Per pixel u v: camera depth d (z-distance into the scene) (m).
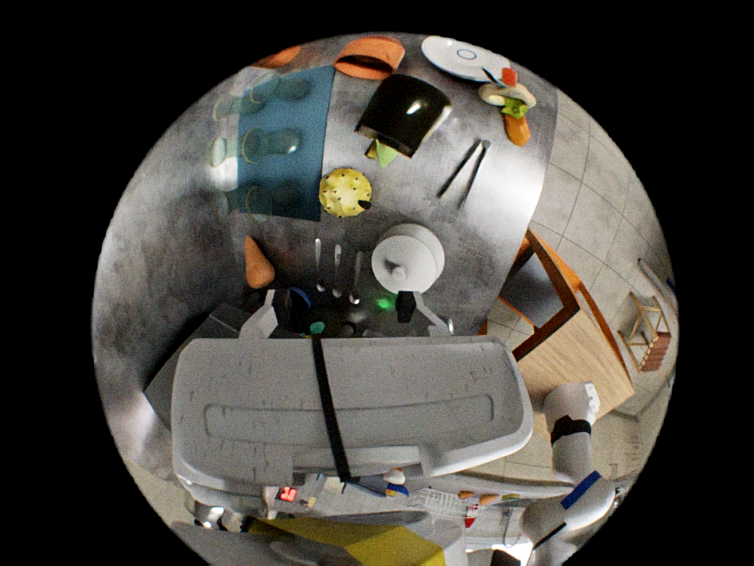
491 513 1.202
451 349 0.125
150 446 0.275
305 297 0.495
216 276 0.454
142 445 0.245
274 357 0.105
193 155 0.232
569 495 0.265
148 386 0.266
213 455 0.069
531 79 0.101
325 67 0.168
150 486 0.223
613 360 0.365
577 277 0.845
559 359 0.432
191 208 0.304
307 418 0.093
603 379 0.408
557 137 0.556
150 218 0.212
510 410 0.104
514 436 0.090
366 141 0.260
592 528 0.746
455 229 0.311
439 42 0.092
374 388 0.105
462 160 0.242
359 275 0.420
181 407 0.076
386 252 0.294
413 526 0.062
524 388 0.112
